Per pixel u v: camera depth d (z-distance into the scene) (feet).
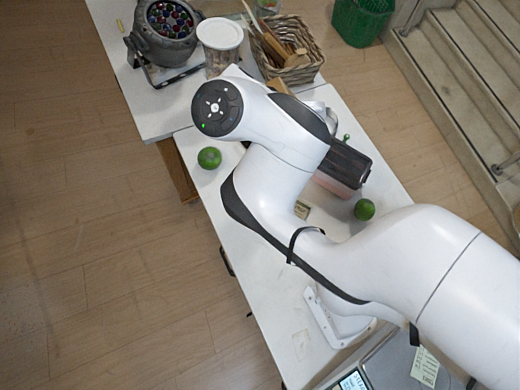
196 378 4.242
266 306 2.585
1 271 4.223
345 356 2.567
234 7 4.090
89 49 6.288
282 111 1.321
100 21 3.531
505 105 7.393
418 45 8.590
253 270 2.694
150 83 3.200
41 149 5.117
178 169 4.136
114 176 5.228
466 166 7.453
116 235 4.811
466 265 0.861
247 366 4.464
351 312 1.683
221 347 4.488
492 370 0.782
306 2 9.061
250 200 1.309
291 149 1.303
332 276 1.080
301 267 1.159
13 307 4.079
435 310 0.852
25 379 3.791
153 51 2.916
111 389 3.957
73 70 5.965
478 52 8.216
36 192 4.795
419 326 0.912
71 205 4.841
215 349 4.457
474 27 8.561
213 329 4.567
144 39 2.808
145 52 2.979
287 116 1.315
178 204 5.294
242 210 1.306
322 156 1.413
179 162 4.013
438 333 0.857
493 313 0.794
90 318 4.241
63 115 5.491
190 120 3.234
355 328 2.494
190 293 4.708
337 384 2.226
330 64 8.052
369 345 2.402
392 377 2.212
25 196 4.729
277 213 1.322
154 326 4.392
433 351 1.407
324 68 7.917
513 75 7.922
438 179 7.166
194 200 5.091
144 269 4.694
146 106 3.173
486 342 0.784
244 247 2.766
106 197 5.035
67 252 4.532
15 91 5.463
